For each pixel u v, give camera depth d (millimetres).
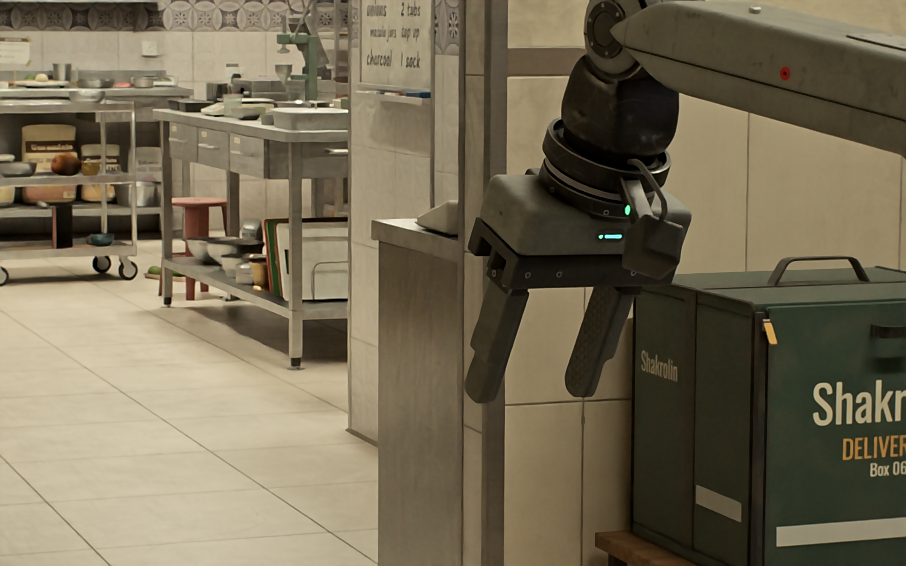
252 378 8660
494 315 1330
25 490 6603
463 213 4103
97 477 6794
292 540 5991
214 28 14487
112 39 14283
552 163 1305
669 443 3920
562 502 4088
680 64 1216
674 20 1217
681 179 4102
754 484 3644
